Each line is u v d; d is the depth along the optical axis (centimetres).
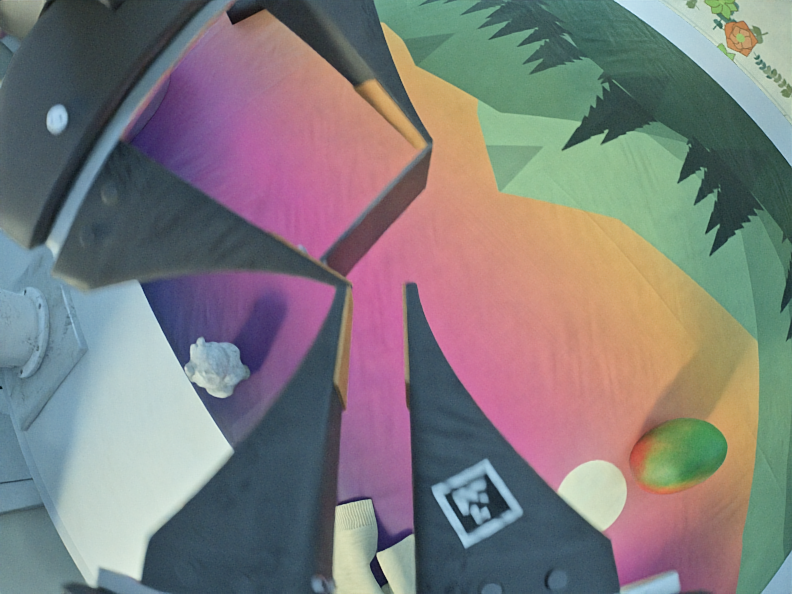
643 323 30.4
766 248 30.8
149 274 8.5
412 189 16.3
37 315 32.7
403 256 33.4
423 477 7.0
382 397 30.7
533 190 34.1
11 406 33.2
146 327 33.8
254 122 38.5
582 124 35.6
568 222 33.1
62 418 32.0
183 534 5.8
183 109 40.4
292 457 7.4
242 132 38.3
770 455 25.5
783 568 21.0
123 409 31.9
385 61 11.8
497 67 38.1
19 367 31.4
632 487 27.0
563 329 30.9
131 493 29.7
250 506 6.4
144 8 5.7
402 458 29.4
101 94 5.9
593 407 29.1
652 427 28.1
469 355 31.0
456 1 41.8
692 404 28.2
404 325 10.5
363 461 29.6
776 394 27.0
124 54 5.9
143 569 5.1
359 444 29.9
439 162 35.4
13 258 38.4
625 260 31.9
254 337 32.6
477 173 34.9
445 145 35.8
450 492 6.6
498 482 6.7
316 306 32.9
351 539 26.8
